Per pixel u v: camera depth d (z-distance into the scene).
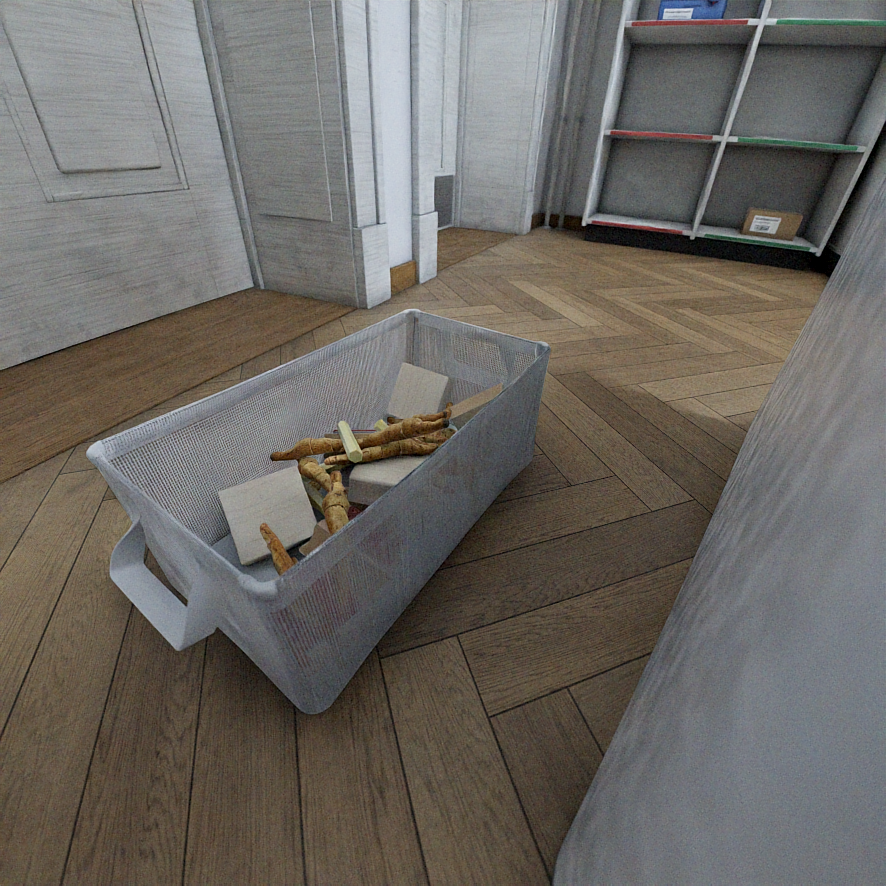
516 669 0.337
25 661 0.322
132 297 0.882
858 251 0.317
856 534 0.080
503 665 0.339
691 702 0.134
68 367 0.735
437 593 0.393
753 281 1.468
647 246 1.880
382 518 0.280
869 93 1.464
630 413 0.675
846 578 0.075
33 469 0.513
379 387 0.573
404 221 1.126
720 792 0.092
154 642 0.342
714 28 1.421
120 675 0.319
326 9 0.721
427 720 0.304
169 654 0.335
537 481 0.530
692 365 0.840
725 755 0.094
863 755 0.059
